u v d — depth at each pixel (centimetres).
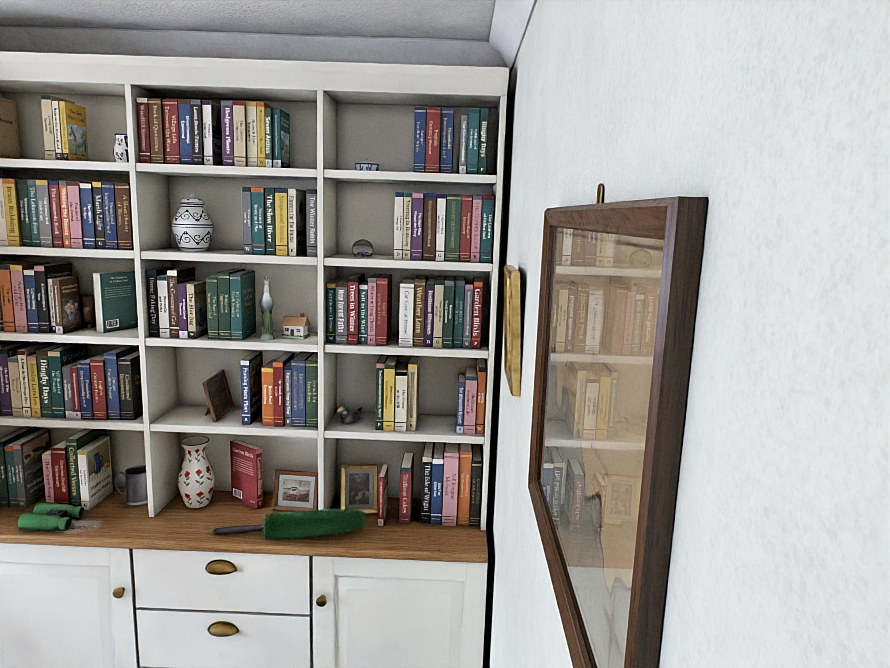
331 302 204.8
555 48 108.0
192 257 200.1
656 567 43.3
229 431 210.4
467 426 210.8
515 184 177.7
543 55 124.3
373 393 230.2
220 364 229.3
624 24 61.2
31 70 188.3
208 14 186.3
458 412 210.3
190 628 207.4
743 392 33.2
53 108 195.0
